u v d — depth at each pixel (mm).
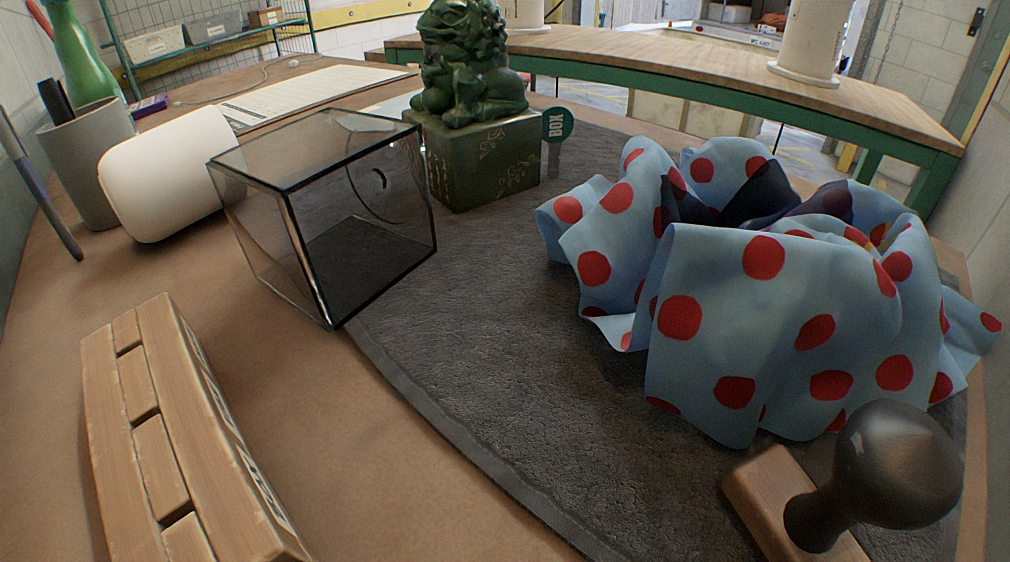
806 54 501
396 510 134
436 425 155
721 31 4609
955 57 1736
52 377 173
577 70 612
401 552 123
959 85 1788
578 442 148
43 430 147
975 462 120
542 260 230
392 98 494
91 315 212
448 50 226
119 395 126
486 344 185
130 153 223
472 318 198
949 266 225
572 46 624
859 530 109
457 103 237
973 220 295
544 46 622
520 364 176
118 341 147
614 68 580
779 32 4737
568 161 326
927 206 428
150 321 156
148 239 250
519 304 204
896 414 71
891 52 2035
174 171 239
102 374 133
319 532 127
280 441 154
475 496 138
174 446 113
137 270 246
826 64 497
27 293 232
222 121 260
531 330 191
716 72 515
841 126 449
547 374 172
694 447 142
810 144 2832
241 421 160
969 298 198
